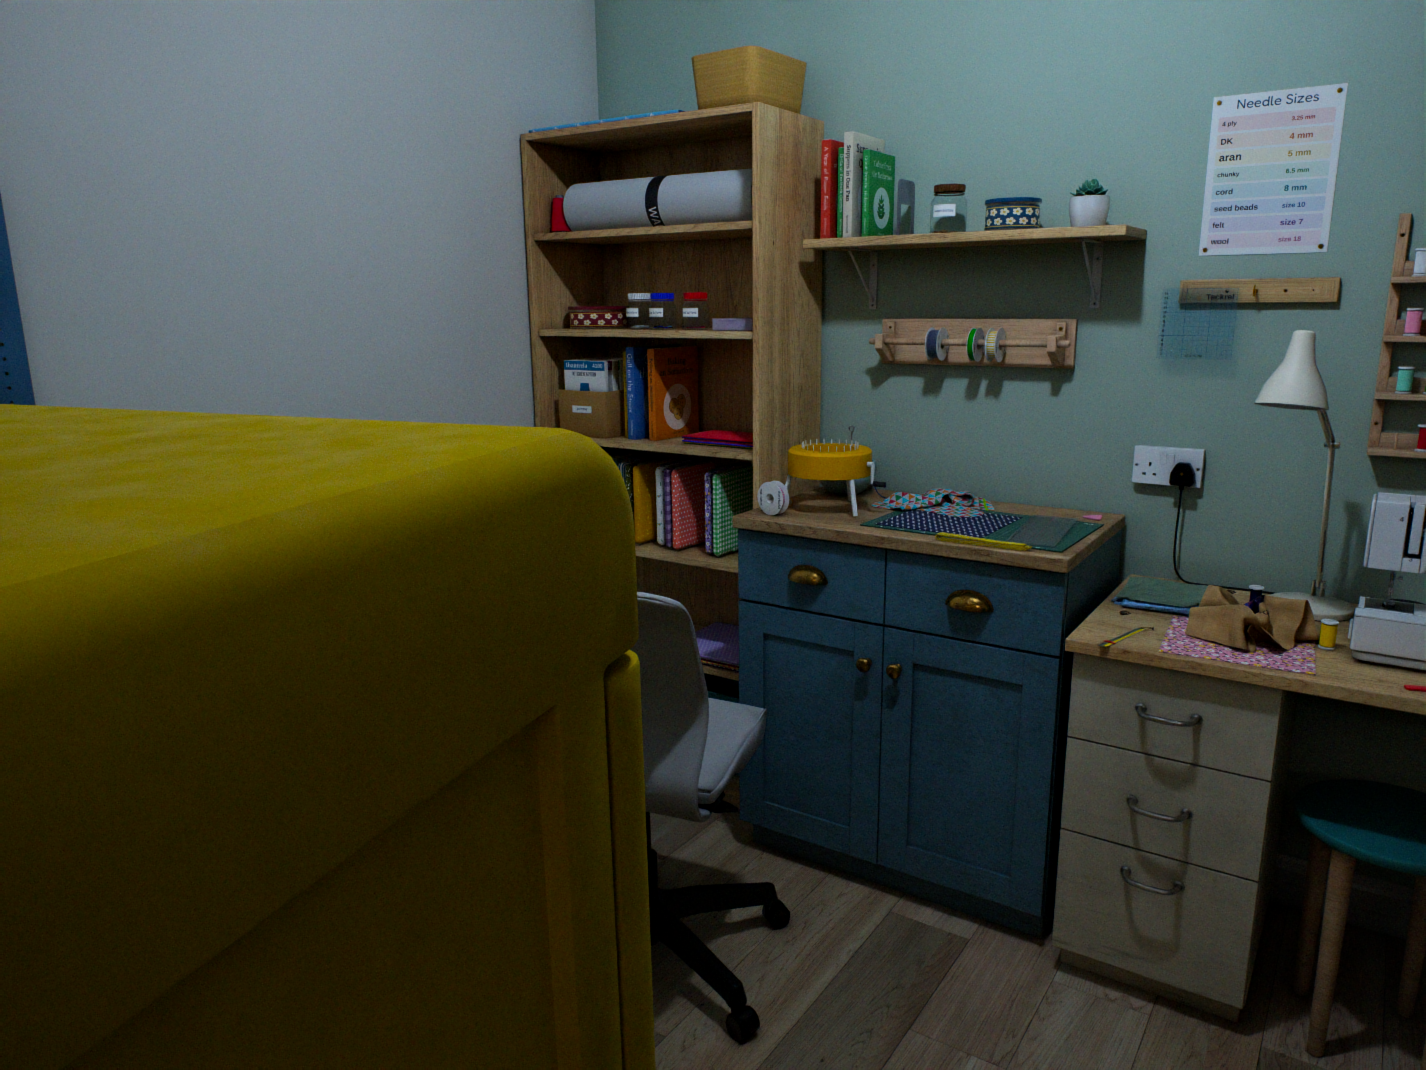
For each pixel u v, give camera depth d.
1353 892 2.223
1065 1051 1.867
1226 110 2.080
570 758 0.518
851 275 2.618
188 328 2.039
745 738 1.988
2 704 0.247
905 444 2.626
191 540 0.311
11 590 0.261
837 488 2.570
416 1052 0.441
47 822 0.260
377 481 0.392
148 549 0.298
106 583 0.279
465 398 2.670
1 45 1.718
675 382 2.784
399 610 0.384
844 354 2.674
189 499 0.357
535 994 0.534
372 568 0.368
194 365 2.059
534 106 2.752
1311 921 1.967
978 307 2.449
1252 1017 1.951
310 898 0.373
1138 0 2.131
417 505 0.396
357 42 2.280
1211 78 2.085
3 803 0.250
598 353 3.051
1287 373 1.774
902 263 2.535
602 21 2.895
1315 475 2.120
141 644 0.282
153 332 1.983
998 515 2.314
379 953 0.412
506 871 0.498
